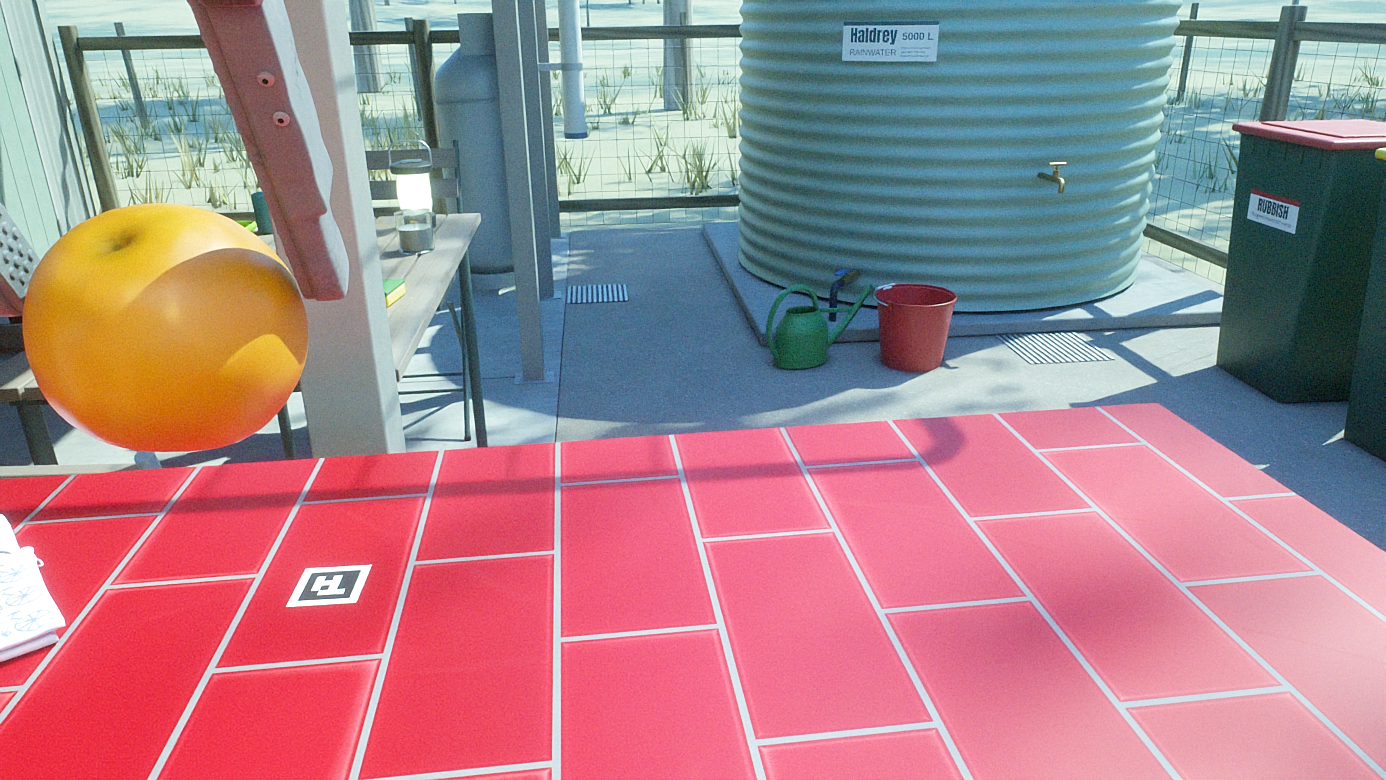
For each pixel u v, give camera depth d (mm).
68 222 5024
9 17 4594
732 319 4007
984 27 3408
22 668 526
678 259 4983
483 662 524
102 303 230
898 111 3592
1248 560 607
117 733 477
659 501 693
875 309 3903
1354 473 2618
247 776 449
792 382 3323
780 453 764
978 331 3738
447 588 592
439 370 3491
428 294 1818
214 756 461
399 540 647
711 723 477
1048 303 3825
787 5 3773
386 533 657
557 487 716
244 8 193
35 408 1470
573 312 4138
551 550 632
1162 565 603
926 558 615
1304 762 446
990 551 622
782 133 3975
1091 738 463
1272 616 552
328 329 879
